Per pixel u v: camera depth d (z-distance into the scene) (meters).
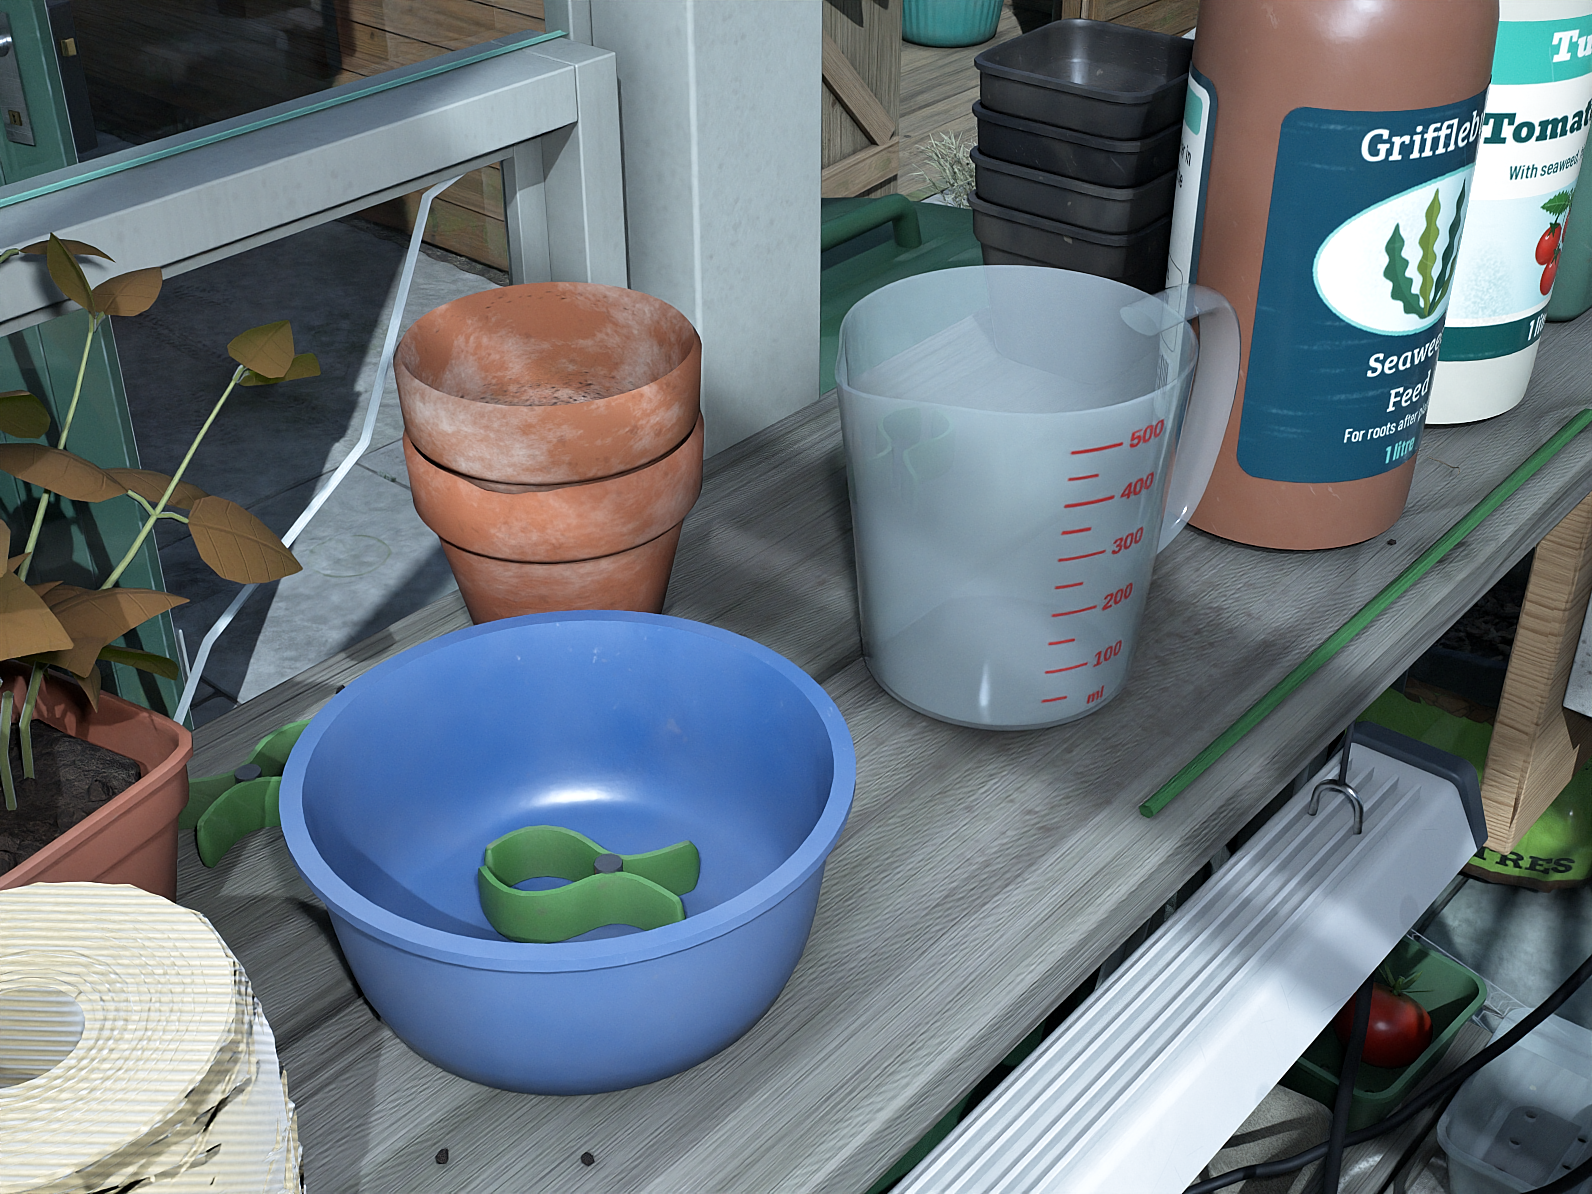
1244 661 0.578
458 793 0.502
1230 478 0.616
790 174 0.665
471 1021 0.412
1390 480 0.618
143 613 0.408
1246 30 0.552
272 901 0.488
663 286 0.660
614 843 0.502
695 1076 0.438
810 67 0.654
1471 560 0.626
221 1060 0.329
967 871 0.498
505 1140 0.422
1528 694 0.772
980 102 0.705
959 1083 0.452
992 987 0.462
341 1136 0.424
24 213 0.496
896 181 4.627
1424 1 0.535
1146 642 0.586
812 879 0.434
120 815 0.421
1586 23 0.626
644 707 0.505
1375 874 0.705
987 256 0.729
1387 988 1.251
